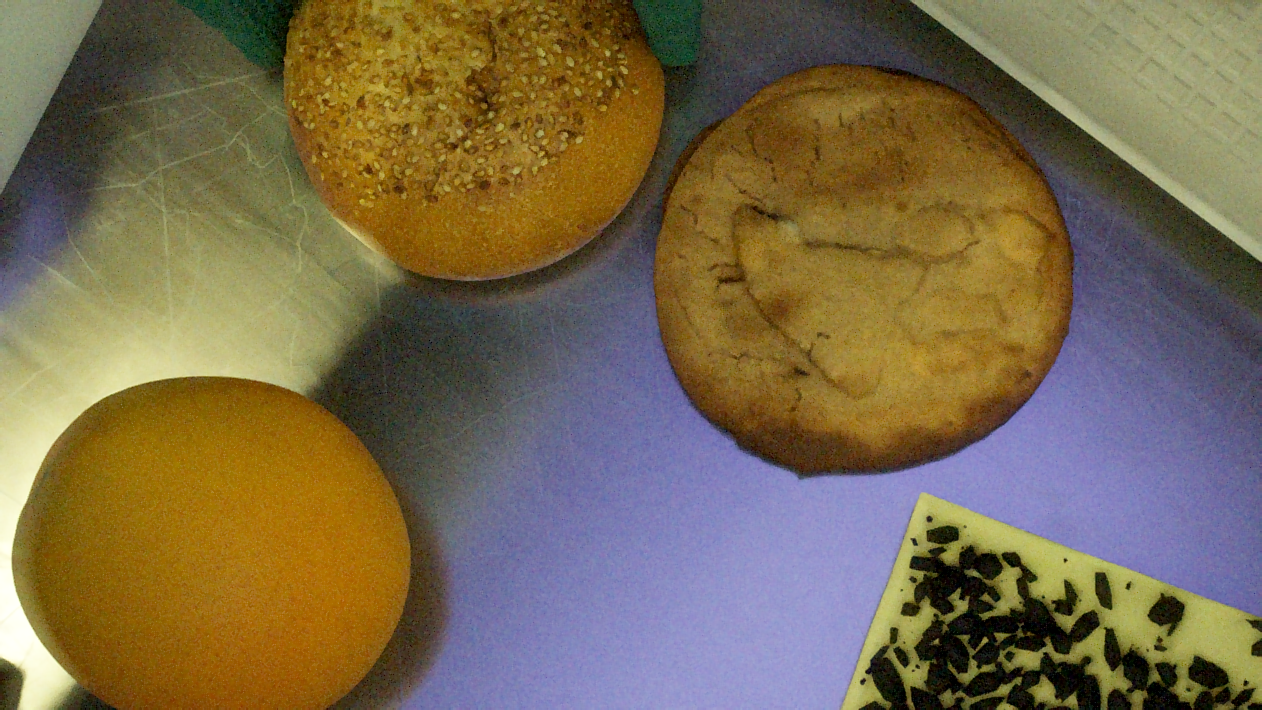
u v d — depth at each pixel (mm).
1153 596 438
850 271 450
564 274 463
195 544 388
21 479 459
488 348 461
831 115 459
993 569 439
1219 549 447
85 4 263
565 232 446
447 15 437
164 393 406
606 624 449
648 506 453
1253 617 437
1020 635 438
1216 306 457
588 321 461
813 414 448
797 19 472
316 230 467
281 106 473
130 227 469
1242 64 463
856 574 449
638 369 459
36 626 404
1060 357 456
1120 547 448
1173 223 461
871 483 452
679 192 459
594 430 457
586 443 456
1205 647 436
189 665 392
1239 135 460
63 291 467
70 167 472
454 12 437
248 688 397
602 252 464
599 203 446
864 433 447
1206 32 464
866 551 450
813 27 472
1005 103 467
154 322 465
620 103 443
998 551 441
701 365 451
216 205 469
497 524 454
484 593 451
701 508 453
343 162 442
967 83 468
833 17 472
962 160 456
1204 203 443
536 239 445
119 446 395
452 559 453
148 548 388
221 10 435
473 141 435
